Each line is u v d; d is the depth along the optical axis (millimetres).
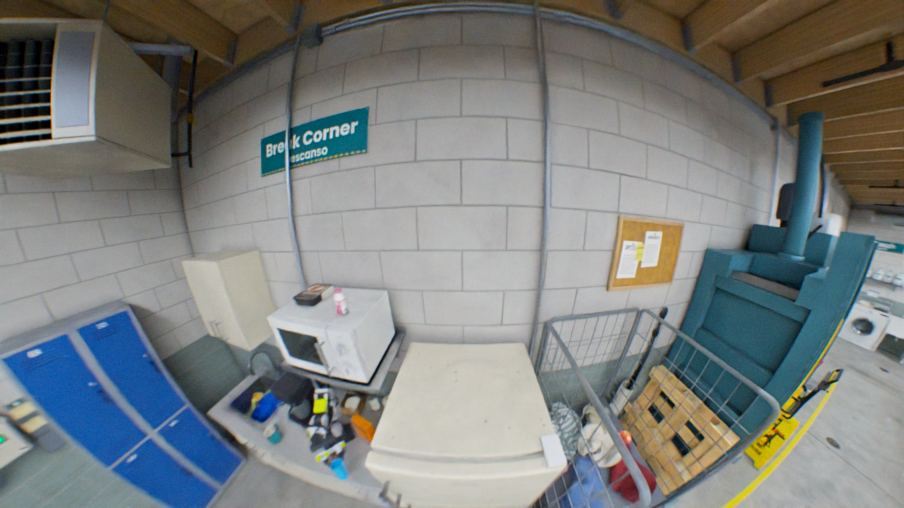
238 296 720
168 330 625
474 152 779
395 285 934
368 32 594
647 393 1139
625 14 495
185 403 509
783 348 343
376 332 751
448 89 701
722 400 581
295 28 502
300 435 725
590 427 766
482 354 870
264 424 695
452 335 1006
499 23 597
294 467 706
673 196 801
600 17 527
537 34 609
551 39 613
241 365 1221
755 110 551
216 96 590
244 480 624
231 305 670
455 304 957
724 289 719
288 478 807
